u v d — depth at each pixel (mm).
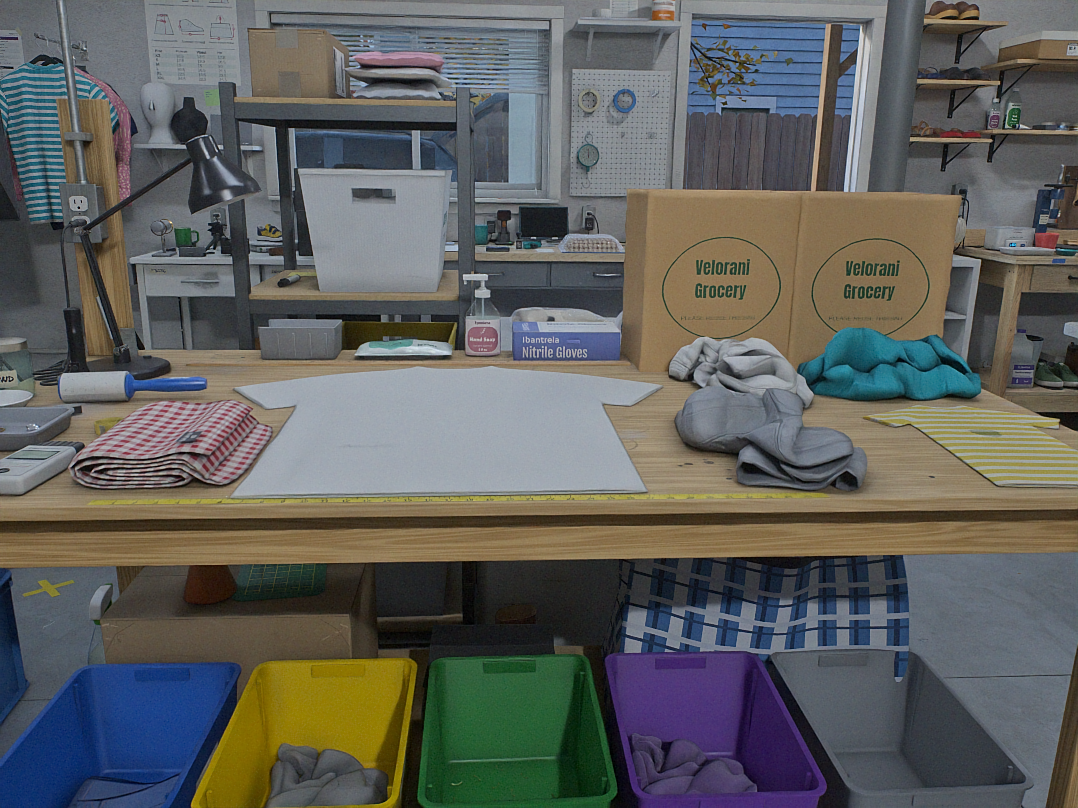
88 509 1040
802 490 1129
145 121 4302
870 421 1445
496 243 4337
